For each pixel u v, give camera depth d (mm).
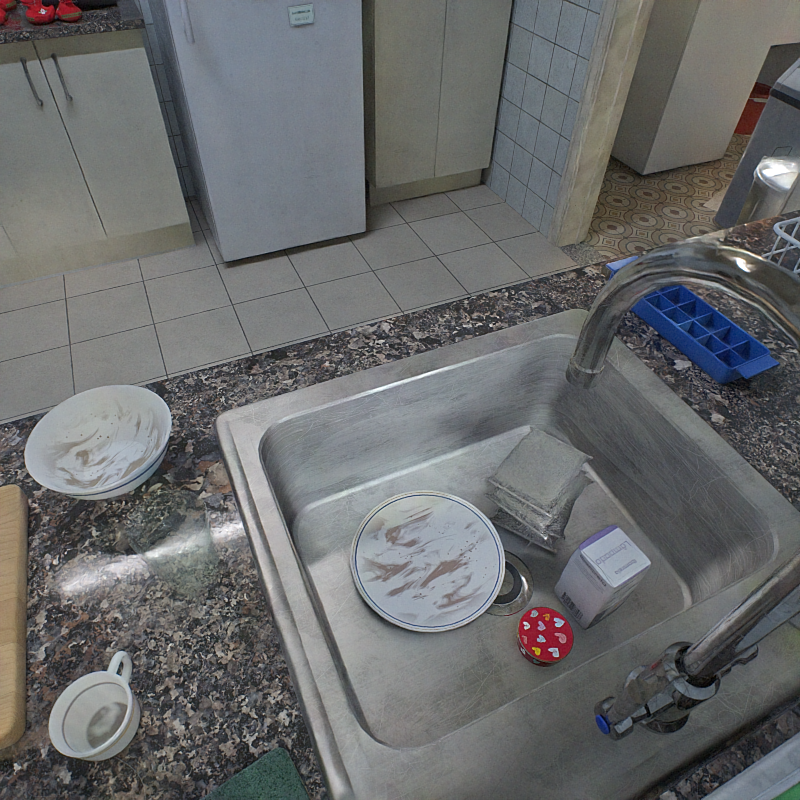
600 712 411
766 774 248
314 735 445
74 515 576
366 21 2230
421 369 730
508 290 853
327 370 728
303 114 2092
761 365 711
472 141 2713
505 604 700
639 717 408
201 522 575
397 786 424
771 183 2044
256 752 439
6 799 412
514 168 2710
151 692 466
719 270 285
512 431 886
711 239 970
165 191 2247
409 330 785
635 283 341
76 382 1942
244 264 2438
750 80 2903
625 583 601
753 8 2600
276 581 531
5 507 555
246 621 508
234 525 574
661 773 432
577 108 2218
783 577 303
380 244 2570
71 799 413
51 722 403
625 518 788
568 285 866
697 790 377
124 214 2240
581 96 2161
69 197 2112
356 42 1997
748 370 705
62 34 1749
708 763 389
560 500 738
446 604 691
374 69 2296
